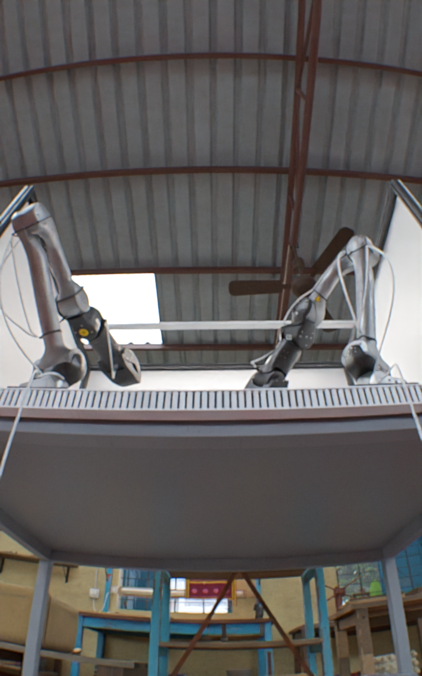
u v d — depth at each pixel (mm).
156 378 2123
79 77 2873
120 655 3251
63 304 940
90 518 1120
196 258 4050
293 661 3234
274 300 4352
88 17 2575
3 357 1282
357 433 684
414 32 2602
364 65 2773
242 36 2718
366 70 2853
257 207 3710
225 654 3299
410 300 1379
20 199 1325
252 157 3376
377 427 684
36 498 1025
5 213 1255
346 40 2702
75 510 1076
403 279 1431
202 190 3570
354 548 1400
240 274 4139
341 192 3602
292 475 895
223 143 3295
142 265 4056
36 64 2762
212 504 1015
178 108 3092
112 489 953
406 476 933
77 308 941
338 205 3686
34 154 3274
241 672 2651
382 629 3334
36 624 1219
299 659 1396
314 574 1682
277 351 1055
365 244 992
